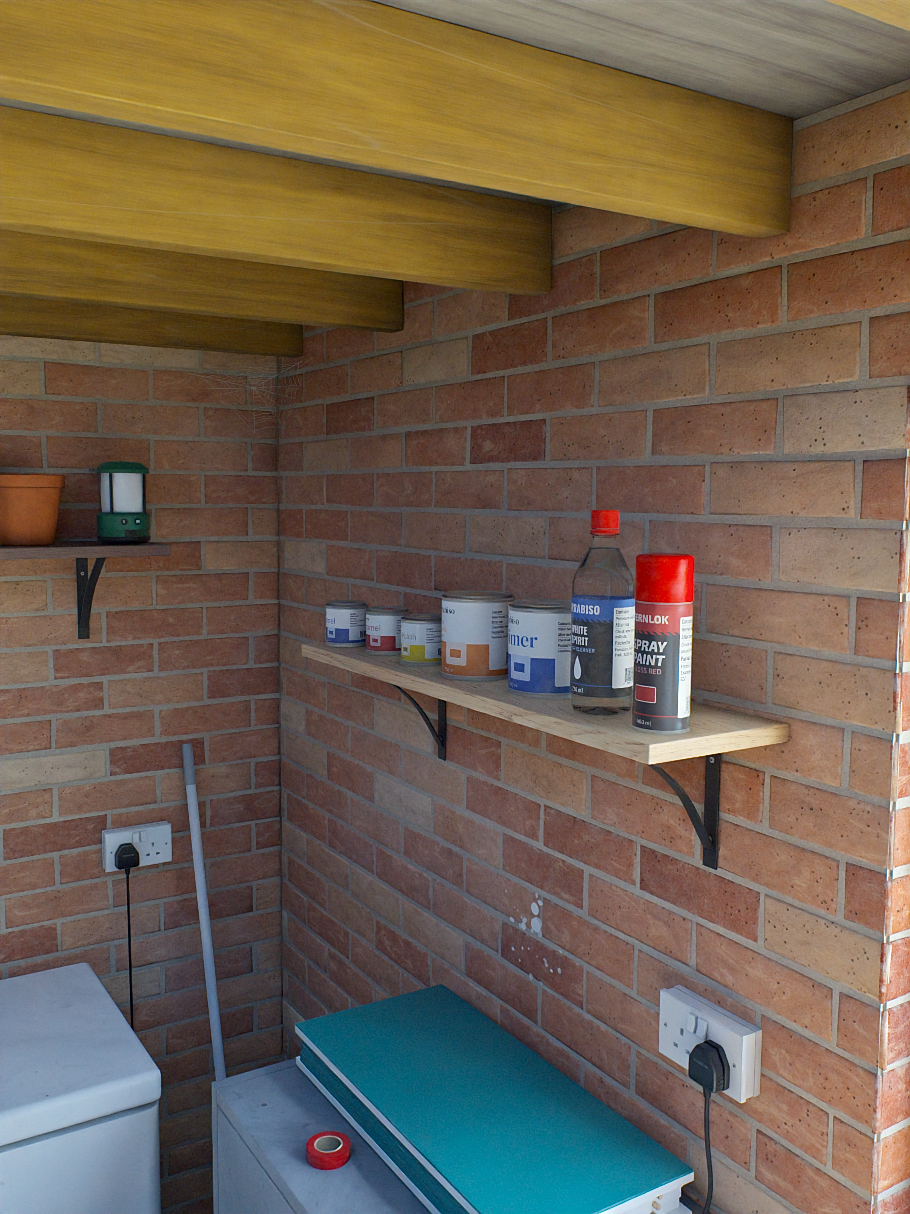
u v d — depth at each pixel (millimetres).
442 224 1508
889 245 1131
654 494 1449
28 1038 1955
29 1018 2030
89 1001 2099
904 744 1162
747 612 1319
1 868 2278
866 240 1157
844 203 1176
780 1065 1307
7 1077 1824
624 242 1482
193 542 2438
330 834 2372
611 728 1231
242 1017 2601
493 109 1014
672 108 1129
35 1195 1757
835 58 1058
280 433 2508
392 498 2067
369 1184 1469
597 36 1012
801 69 1086
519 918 1765
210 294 1799
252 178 1359
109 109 856
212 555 2464
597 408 1546
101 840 2385
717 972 1391
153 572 2399
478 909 1872
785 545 1267
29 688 2278
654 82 1113
